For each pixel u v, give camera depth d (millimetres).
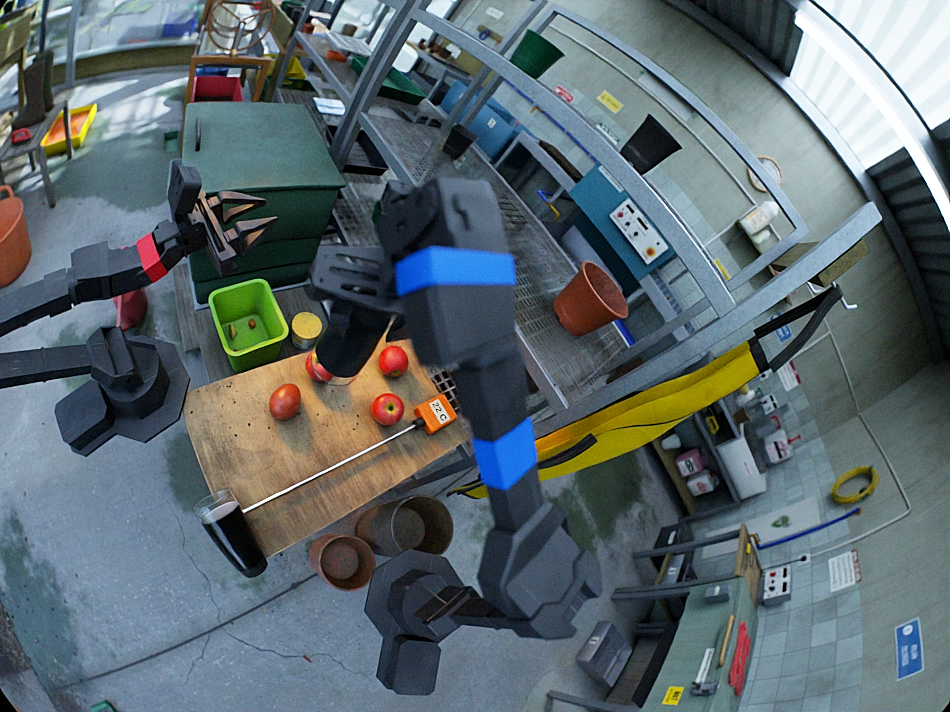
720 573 1565
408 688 354
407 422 710
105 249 204
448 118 1132
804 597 844
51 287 135
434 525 893
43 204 544
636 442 560
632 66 2072
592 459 617
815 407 1835
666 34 1722
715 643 783
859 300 1398
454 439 757
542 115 2831
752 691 586
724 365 536
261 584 793
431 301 173
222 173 555
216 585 690
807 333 360
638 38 1901
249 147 640
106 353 267
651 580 1847
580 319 747
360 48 1115
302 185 693
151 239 258
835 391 1678
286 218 756
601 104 2417
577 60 2361
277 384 575
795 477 1736
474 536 1383
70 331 637
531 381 1083
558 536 264
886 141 616
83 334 686
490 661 1048
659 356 485
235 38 842
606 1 1871
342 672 748
